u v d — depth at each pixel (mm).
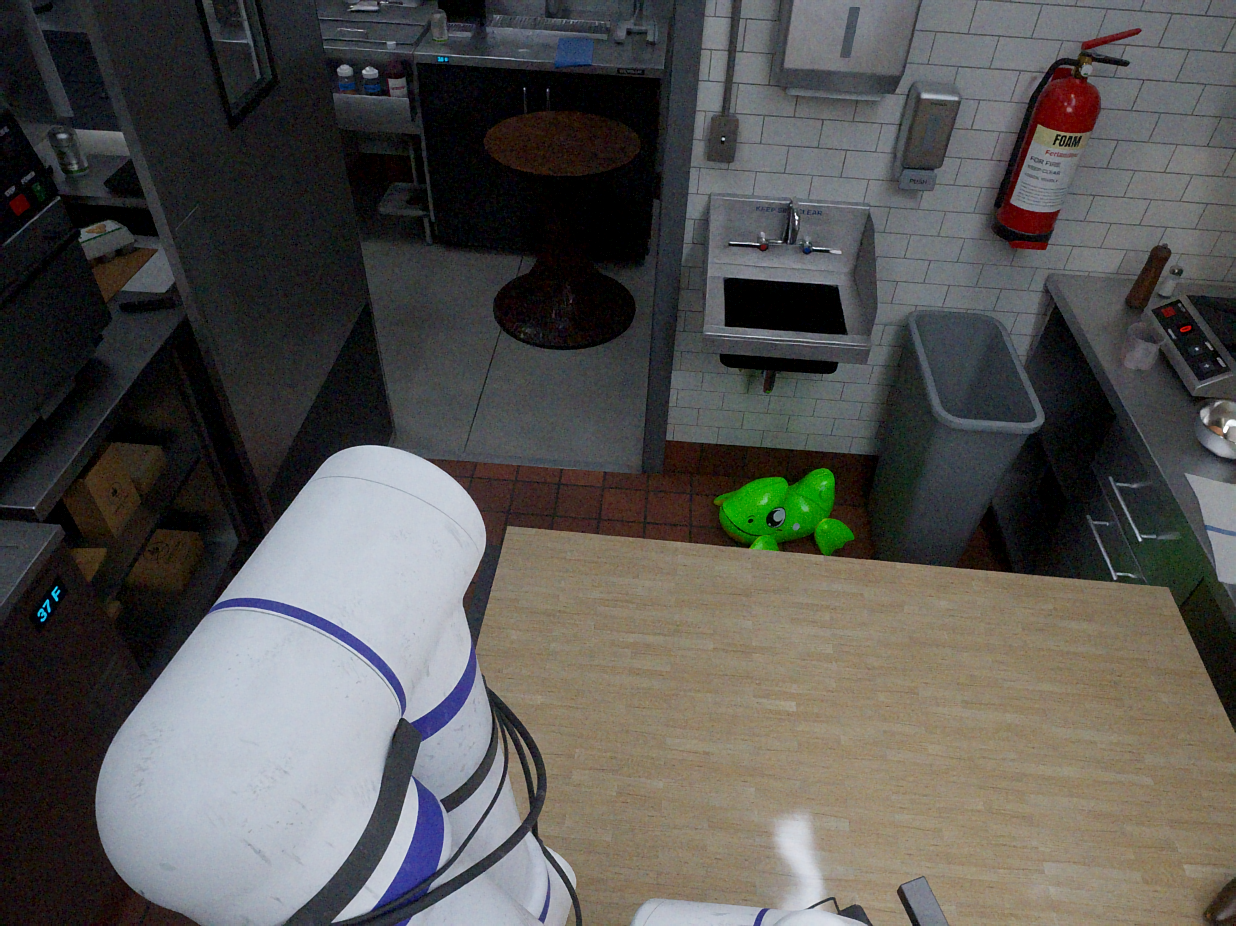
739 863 1271
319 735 462
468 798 693
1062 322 2529
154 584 2400
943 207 2353
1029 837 1318
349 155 4361
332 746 467
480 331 3661
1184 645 1594
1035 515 2796
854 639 1572
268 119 1966
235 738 437
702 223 2428
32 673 1579
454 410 3279
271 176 2003
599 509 2936
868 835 1310
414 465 588
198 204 1697
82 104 3721
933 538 2492
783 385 2793
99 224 2261
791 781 1368
